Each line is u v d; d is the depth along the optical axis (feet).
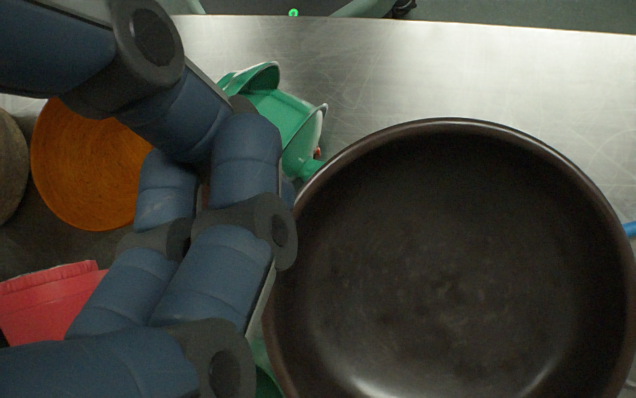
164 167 0.375
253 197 0.321
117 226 1.141
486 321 0.756
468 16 4.090
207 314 0.253
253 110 0.407
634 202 1.127
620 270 0.594
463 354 0.758
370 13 3.500
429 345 0.769
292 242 0.341
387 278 0.782
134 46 0.287
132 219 1.134
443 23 1.206
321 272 0.772
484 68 1.188
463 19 4.097
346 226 0.772
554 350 0.708
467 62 1.195
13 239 1.389
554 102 1.160
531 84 1.170
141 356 0.203
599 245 0.637
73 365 0.177
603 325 0.643
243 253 0.292
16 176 1.293
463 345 0.760
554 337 0.712
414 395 0.753
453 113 1.199
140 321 0.299
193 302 0.256
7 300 0.915
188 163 0.384
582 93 1.150
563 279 0.712
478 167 0.727
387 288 0.782
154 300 0.313
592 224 0.632
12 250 1.389
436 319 0.771
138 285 0.312
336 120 1.244
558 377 0.688
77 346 0.190
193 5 3.577
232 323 0.257
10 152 1.216
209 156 0.378
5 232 1.394
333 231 0.768
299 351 0.725
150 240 0.346
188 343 0.226
